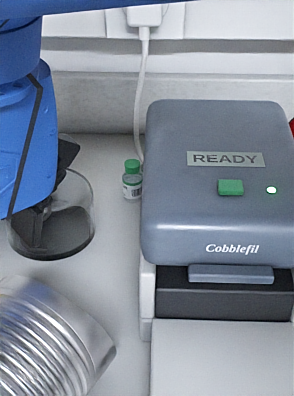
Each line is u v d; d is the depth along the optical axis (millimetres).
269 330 413
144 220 379
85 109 681
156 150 439
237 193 388
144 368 427
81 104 677
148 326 432
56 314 346
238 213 374
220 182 394
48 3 176
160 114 483
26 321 337
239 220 371
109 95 668
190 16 574
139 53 654
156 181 405
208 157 428
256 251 376
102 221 567
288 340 406
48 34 592
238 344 403
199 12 571
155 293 411
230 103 499
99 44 649
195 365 389
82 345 349
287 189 396
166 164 421
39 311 345
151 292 407
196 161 423
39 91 292
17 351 324
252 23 575
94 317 467
